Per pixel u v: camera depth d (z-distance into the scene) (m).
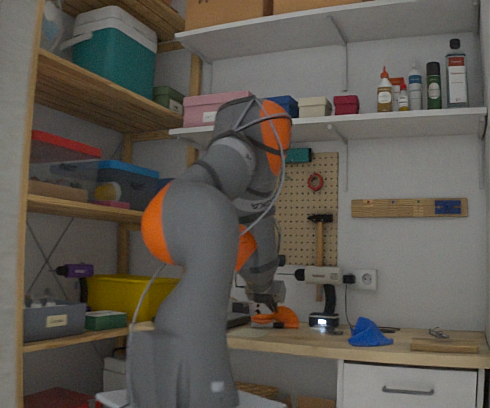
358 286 1.912
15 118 0.800
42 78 1.616
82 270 1.946
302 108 1.858
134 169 1.864
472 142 1.815
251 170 1.309
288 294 2.070
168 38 2.334
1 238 0.772
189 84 2.355
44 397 1.689
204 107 2.003
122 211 1.771
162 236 1.111
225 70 2.281
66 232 2.088
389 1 1.691
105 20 1.852
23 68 0.814
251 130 1.417
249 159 1.300
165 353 1.044
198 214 1.084
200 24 2.022
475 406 1.370
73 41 1.895
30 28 0.826
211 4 2.010
